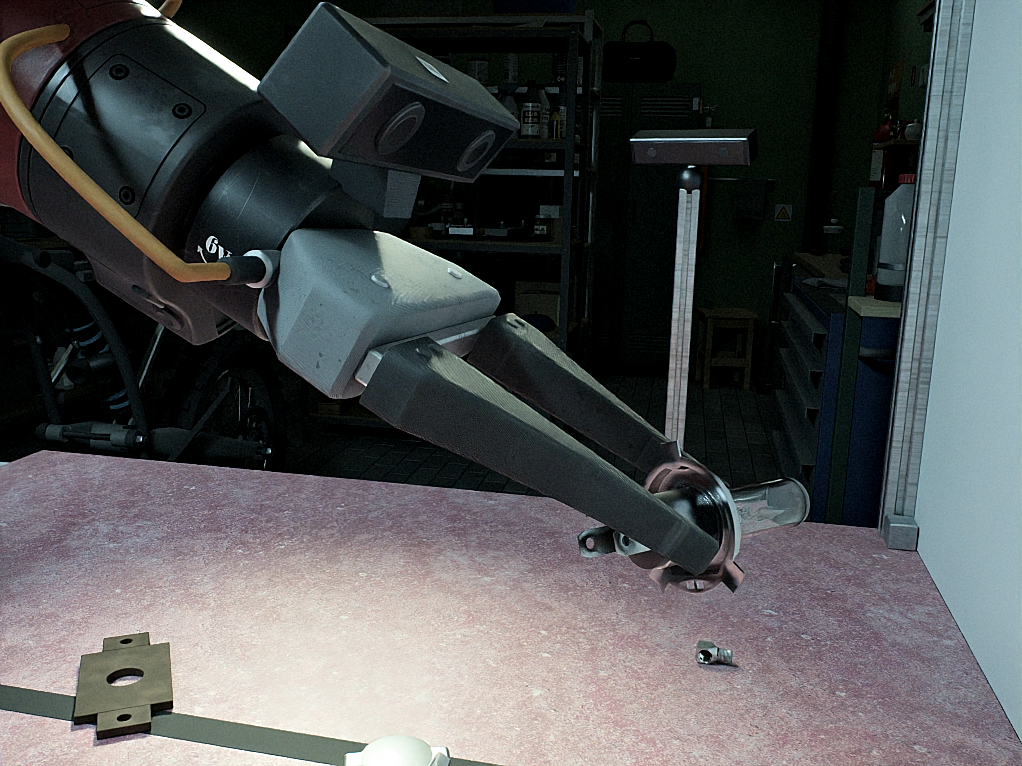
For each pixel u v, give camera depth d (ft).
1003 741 1.981
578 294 14.060
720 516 0.927
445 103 0.889
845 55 18.814
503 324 1.080
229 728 1.954
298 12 20.830
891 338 6.572
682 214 3.007
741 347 19.057
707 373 18.339
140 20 0.976
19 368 18.686
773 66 19.119
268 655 2.262
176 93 0.924
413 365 0.790
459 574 2.763
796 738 1.973
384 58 0.754
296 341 0.823
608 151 18.531
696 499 0.931
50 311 6.482
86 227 0.954
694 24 19.257
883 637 2.436
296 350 0.824
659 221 18.606
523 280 14.581
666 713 2.055
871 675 2.241
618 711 2.058
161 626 2.395
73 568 2.736
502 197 18.495
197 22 21.335
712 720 2.032
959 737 1.992
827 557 2.965
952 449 2.687
